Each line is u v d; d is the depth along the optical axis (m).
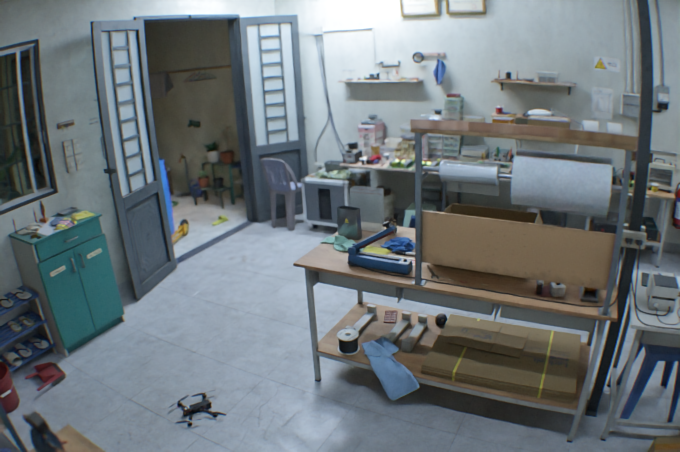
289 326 3.454
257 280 4.178
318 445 2.341
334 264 2.516
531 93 4.350
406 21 4.684
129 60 3.599
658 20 3.447
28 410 2.482
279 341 3.276
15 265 3.032
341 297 3.824
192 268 4.470
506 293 2.107
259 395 2.739
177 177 7.022
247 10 4.918
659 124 3.812
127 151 3.710
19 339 3.078
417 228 2.151
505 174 1.979
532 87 4.325
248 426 2.488
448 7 4.411
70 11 3.088
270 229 5.347
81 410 2.554
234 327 3.467
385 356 2.610
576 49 3.988
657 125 3.826
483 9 4.262
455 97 4.539
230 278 4.237
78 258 3.113
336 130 5.504
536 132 1.763
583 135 1.677
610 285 1.802
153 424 2.485
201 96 6.287
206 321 3.557
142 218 3.945
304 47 5.329
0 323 2.919
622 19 3.650
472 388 2.337
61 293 3.003
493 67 4.440
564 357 2.393
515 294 2.088
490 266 2.069
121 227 3.637
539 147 4.489
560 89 4.199
